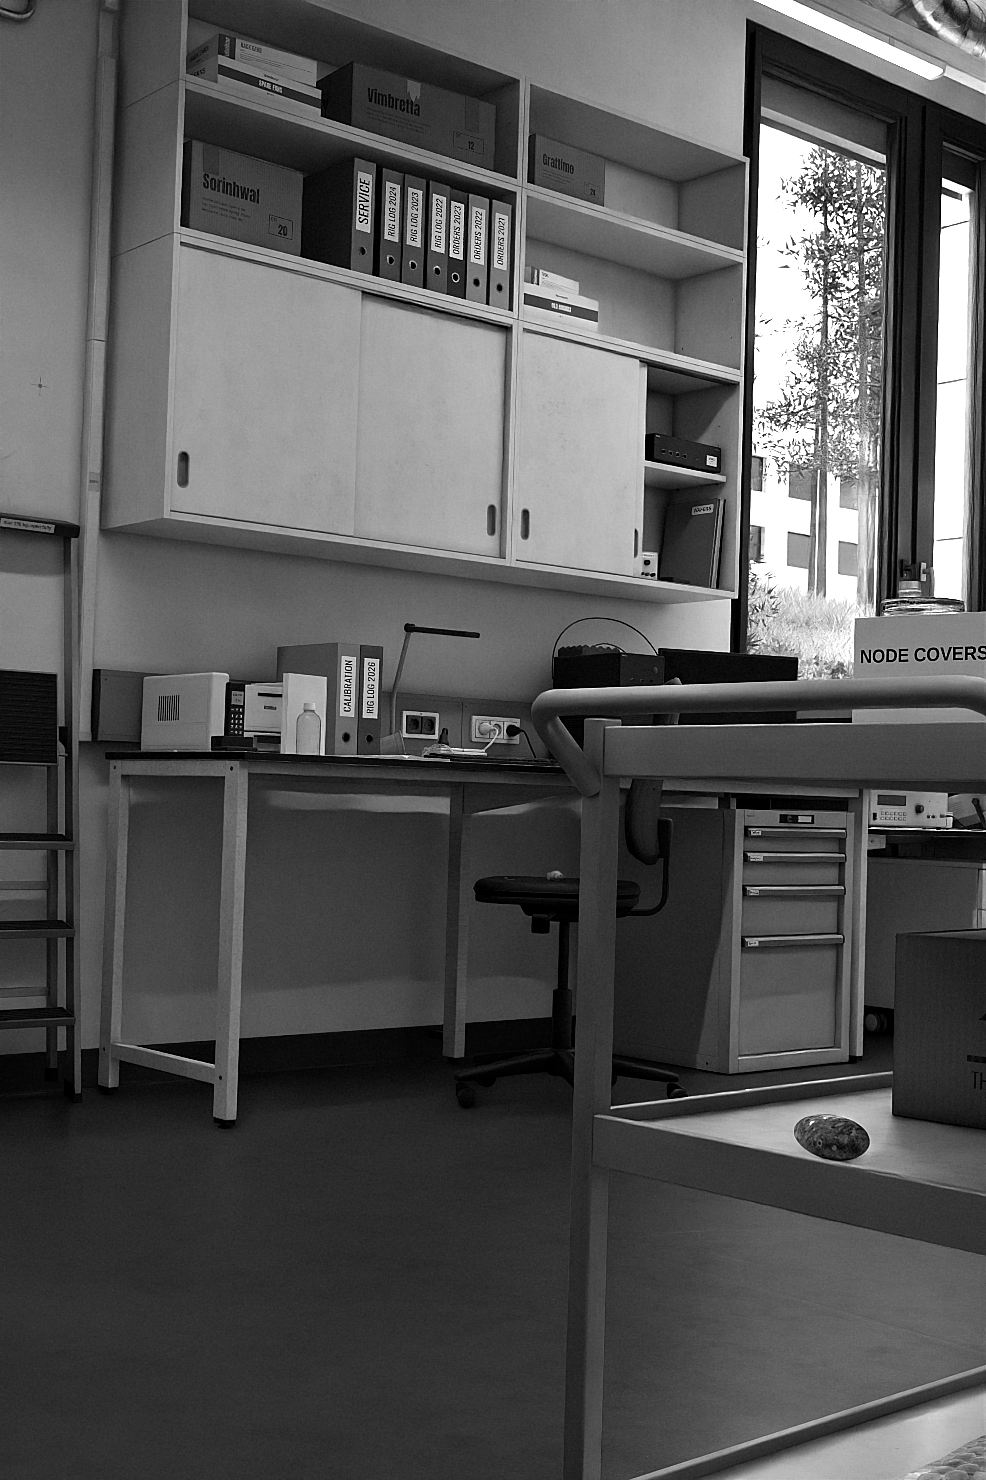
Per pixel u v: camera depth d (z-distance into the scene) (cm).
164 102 484.9
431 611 574.8
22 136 487.4
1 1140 419.0
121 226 499.6
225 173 490.6
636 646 632.3
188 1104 475.4
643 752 159.1
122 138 501.5
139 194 492.8
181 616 517.3
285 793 539.3
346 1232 340.2
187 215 483.7
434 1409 242.5
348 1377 254.9
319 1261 318.2
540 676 603.8
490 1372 259.0
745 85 670.8
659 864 582.5
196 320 483.0
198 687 474.5
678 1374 260.7
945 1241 134.7
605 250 609.6
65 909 493.7
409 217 529.2
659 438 599.2
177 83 480.2
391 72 527.5
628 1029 589.6
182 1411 238.7
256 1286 300.7
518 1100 498.0
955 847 708.5
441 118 537.5
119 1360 259.3
